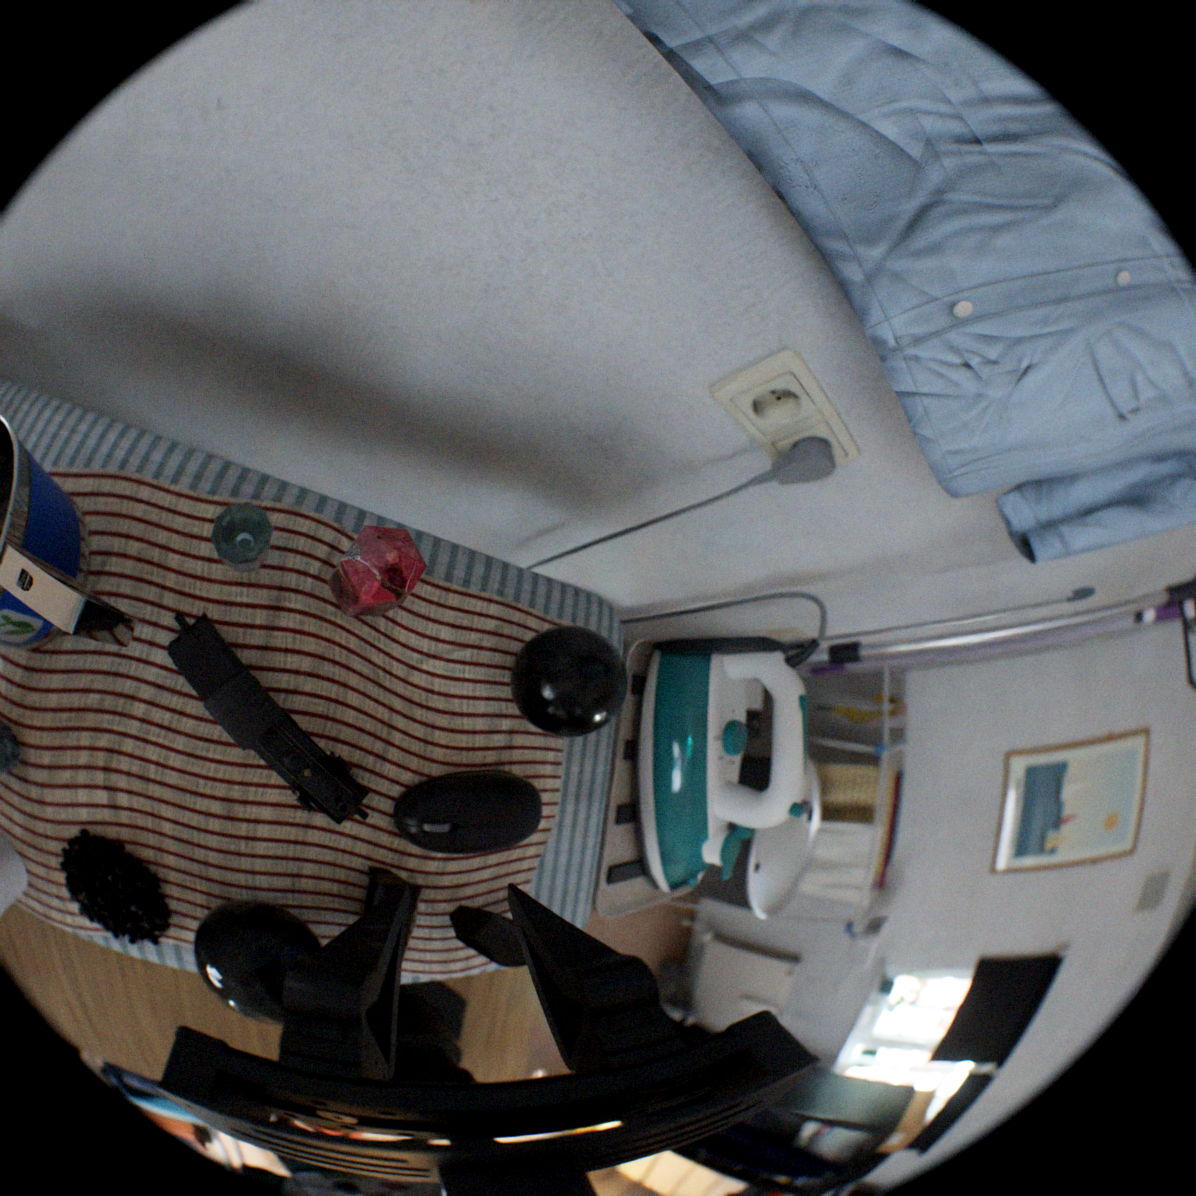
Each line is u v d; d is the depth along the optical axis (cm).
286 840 17.6
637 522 53.4
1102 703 62.6
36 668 8.9
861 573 58.0
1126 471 12.3
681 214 16.0
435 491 51.0
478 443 40.4
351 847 20.1
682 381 29.3
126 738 12.6
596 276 21.2
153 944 8.4
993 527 36.8
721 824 34.9
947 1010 55.1
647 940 141.9
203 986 15.2
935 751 116.4
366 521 25.2
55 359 16.2
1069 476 17.5
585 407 33.9
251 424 36.9
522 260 20.3
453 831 21.6
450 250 19.4
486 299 23.5
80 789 9.4
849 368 24.0
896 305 10.6
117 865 9.0
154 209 8.7
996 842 79.7
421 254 19.5
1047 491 19.6
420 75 7.2
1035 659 92.7
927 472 32.1
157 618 15.4
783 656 35.7
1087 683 70.7
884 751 92.5
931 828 104.9
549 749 31.0
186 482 17.3
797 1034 92.1
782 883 86.0
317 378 30.8
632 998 6.7
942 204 5.4
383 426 38.2
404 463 44.9
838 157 5.7
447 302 23.7
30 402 7.8
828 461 30.5
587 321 24.9
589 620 36.2
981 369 11.8
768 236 16.1
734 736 36.3
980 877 78.7
